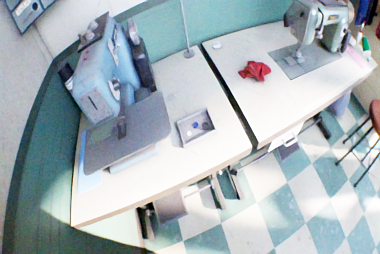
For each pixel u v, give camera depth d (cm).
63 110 59.6
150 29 68.6
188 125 56.2
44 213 35.6
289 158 120.4
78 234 48.7
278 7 79.3
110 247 66.6
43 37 48.0
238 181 114.5
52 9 43.6
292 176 112.9
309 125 119.5
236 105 60.0
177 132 56.2
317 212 96.0
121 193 48.4
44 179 39.9
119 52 51.8
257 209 107.5
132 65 58.4
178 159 51.2
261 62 61.9
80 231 50.4
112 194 48.7
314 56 65.0
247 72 63.5
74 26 52.9
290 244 90.5
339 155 109.9
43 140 43.5
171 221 106.2
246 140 50.3
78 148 61.1
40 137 42.1
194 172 48.2
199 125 55.4
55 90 55.6
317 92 54.4
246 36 78.9
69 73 55.1
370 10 56.8
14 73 31.6
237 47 74.8
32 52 41.5
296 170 114.4
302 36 53.1
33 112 40.0
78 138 64.0
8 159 26.1
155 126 46.6
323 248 81.7
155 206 108.1
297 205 101.8
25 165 32.6
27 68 38.4
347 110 128.4
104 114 36.0
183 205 107.8
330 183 101.8
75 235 46.8
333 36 58.4
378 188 82.7
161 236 109.7
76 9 49.1
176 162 50.8
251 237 99.3
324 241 83.7
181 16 69.5
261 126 51.7
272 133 49.8
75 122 67.9
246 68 63.8
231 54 72.6
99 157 44.7
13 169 27.2
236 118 54.9
